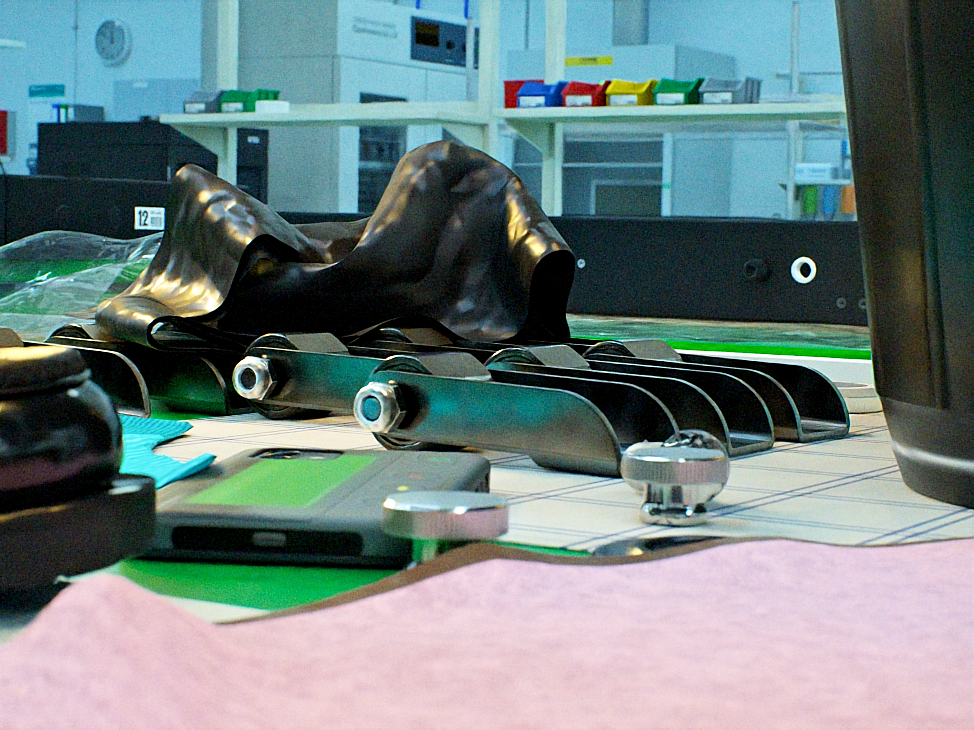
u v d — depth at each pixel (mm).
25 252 2359
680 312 1961
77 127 7556
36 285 2694
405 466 591
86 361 842
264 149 7804
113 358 829
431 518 452
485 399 695
